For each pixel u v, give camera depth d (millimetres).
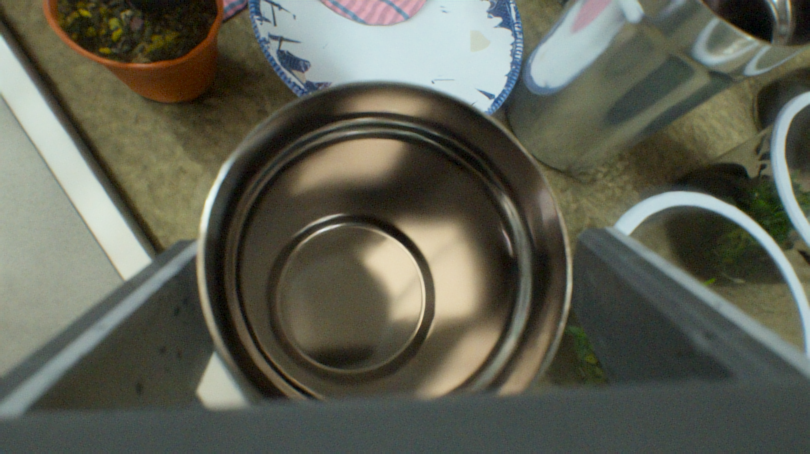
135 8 155
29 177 865
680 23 138
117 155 183
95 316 62
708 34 135
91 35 150
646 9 143
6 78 167
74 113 183
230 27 211
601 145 206
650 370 69
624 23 153
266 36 189
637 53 156
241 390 161
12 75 168
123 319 61
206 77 185
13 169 862
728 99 290
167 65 154
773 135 180
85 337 57
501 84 217
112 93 189
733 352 54
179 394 76
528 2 266
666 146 264
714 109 285
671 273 74
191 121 195
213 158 193
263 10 193
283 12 201
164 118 192
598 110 185
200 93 193
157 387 69
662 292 68
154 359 69
